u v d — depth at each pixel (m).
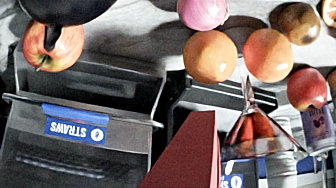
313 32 0.175
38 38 0.166
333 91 0.269
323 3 0.164
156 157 0.360
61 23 0.117
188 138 0.063
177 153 0.054
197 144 0.058
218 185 0.068
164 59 0.285
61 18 0.111
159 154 0.346
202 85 0.297
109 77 0.314
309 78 0.254
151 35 0.245
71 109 0.238
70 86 0.317
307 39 0.183
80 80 0.312
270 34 0.192
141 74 0.307
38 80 0.300
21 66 0.259
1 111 0.347
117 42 0.255
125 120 0.266
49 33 0.124
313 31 0.174
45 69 0.200
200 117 0.083
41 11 0.101
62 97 0.330
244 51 0.216
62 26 0.121
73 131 0.270
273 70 0.194
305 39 0.185
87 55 0.263
